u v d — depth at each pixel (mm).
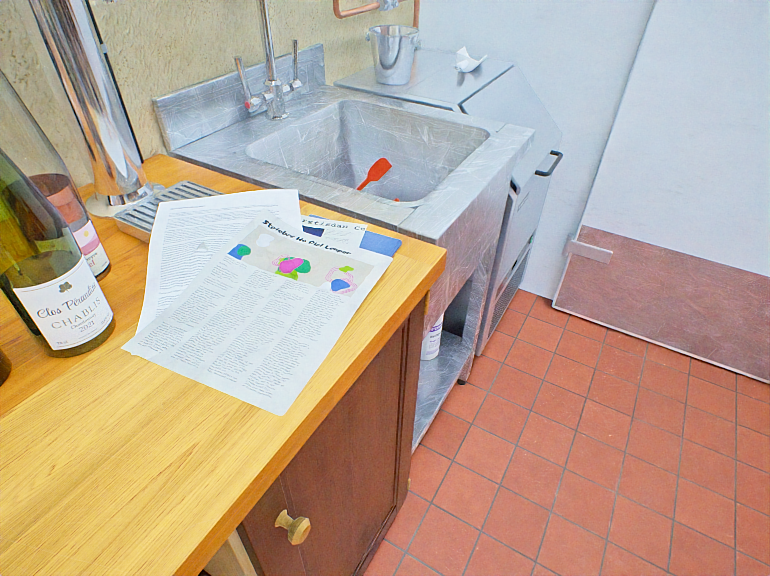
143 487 402
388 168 1219
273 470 439
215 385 486
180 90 895
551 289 1948
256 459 424
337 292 585
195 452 428
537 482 1356
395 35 1285
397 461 994
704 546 1231
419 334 797
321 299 576
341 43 1287
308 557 713
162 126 888
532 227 1642
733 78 1218
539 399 1582
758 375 1634
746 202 1360
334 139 1194
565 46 1427
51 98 722
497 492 1331
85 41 602
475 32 1534
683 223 1479
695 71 1249
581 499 1321
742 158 1305
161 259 616
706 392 1619
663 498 1328
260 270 615
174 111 894
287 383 489
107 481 405
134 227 664
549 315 1902
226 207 704
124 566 355
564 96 1507
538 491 1336
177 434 442
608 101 1452
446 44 1603
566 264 1774
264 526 522
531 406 1559
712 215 1425
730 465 1410
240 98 1023
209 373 497
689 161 1375
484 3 1473
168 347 523
